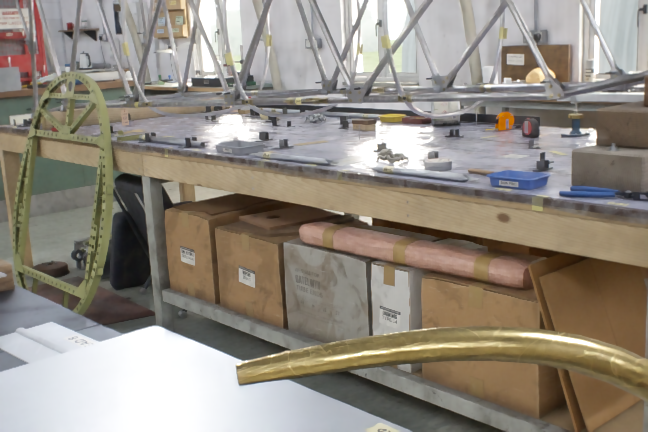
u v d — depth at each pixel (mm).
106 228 3750
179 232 3603
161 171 3530
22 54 8536
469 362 2514
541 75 5876
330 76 7996
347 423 487
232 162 3142
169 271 3721
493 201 2277
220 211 3510
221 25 4432
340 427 483
